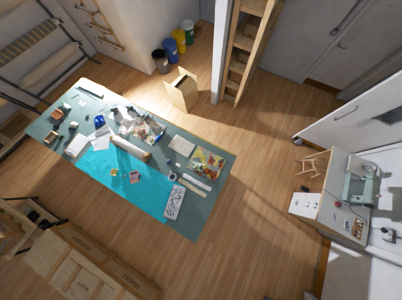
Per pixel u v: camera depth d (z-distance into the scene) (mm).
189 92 2648
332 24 2267
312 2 2170
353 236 1641
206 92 3283
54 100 3173
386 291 1393
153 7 2697
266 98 3236
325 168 2233
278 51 3002
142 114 1986
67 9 2793
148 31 2839
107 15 2388
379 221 1633
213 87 2643
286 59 3061
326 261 2058
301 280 2092
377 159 1986
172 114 3069
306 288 2061
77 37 3224
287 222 2358
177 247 2224
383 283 1436
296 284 2076
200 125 2981
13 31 2432
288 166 2688
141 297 1752
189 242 2248
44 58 2910
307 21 2381
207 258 2177
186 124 2986
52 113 2006
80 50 3382
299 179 2605
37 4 2526
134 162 1787
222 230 2310
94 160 1792
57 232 1981
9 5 2137
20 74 2722
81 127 1954
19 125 2727
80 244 2023
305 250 2223
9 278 2075
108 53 3516
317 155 2414
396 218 1510
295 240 2269
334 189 1834
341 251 1937
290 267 2146
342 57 2633
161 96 3234
